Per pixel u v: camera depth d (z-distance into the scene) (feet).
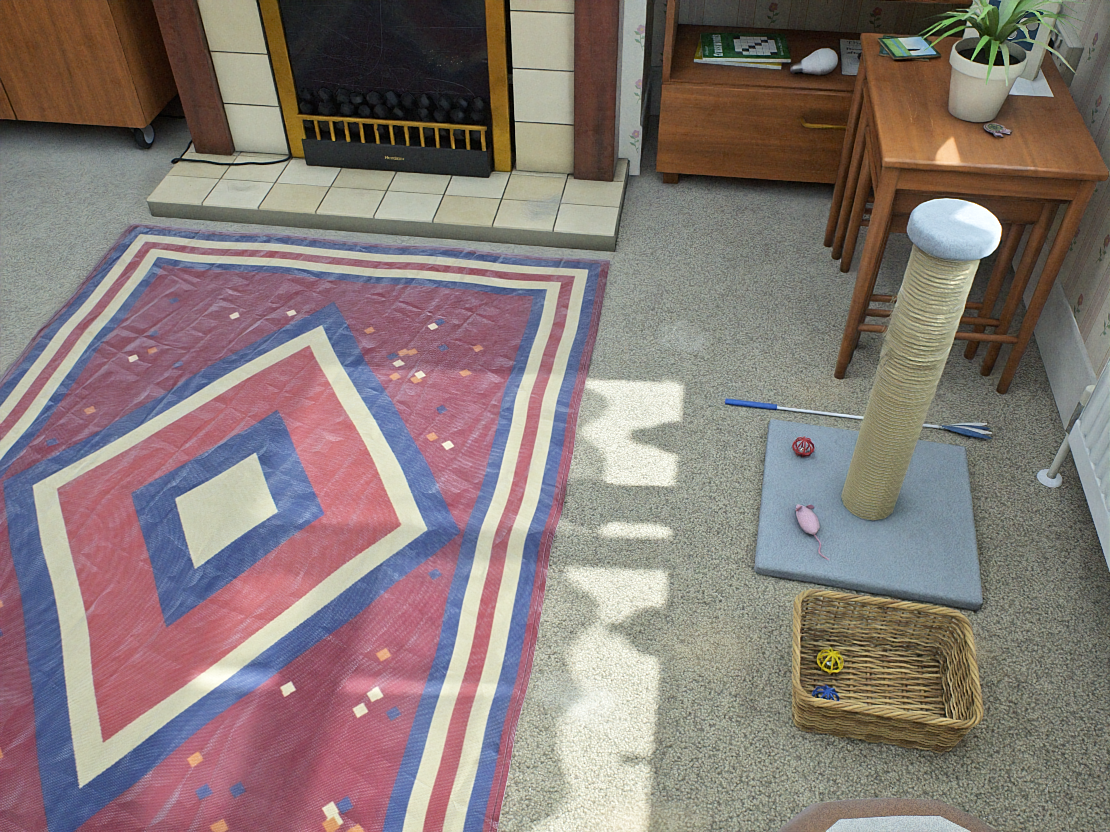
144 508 5.767
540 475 5.901
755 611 5.223
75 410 6.380
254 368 6.661
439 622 5.171
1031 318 5.989
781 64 7.778
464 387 6.499
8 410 6.366
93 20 7.853
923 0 6.930
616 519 5.692
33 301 7.264
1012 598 5.265
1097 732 4.703
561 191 7.982
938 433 6.169
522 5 7.265
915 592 5.205
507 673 4.931
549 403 6.354
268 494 5.836
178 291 7.301
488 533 5.593
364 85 7.898
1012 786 4.515
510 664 4.968
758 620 5.182
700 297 7.210
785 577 5.349
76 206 8.207
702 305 7.141
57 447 6.138
